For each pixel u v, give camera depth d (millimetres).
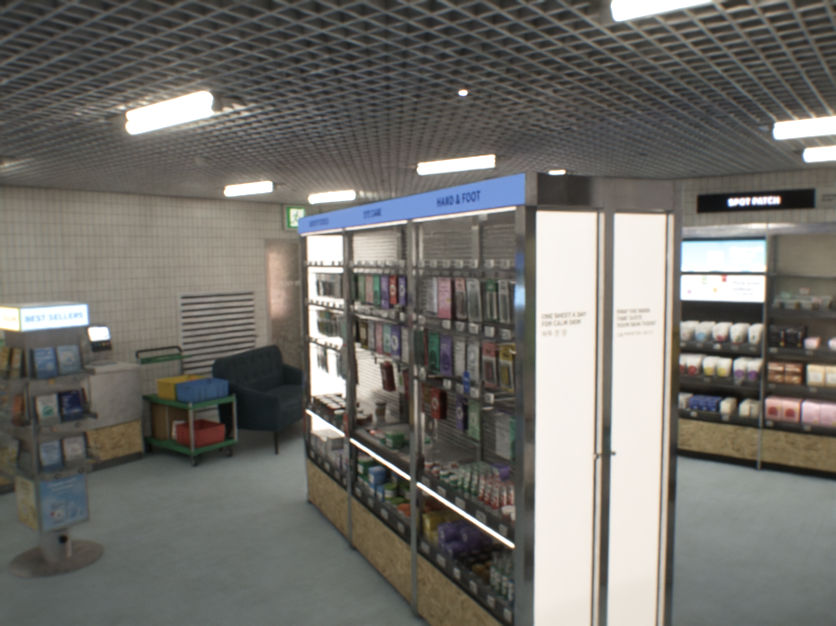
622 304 2723
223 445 6231
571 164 5058
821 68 2503
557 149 4367
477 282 2905
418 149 4295
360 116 3259
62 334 3996
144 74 2450
